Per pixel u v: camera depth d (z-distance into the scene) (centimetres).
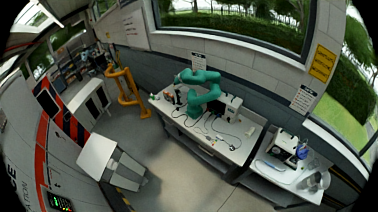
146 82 248.7
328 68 35.5
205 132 104.2
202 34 99.0
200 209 118.0
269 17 522.8
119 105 269.9
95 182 131.5
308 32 40.1
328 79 38.6
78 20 283.6
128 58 247.2
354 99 127.5
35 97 75.1
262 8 542.5
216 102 103.3
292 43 280.9
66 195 51.9
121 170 90.6
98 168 80.3
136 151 184.6
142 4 110.6
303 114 64.9
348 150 32.4
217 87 89.8
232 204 117.1
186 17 527.7
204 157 140.5
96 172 77.3
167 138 199.8
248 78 88.6
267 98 85.4
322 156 56.0
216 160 136.1
